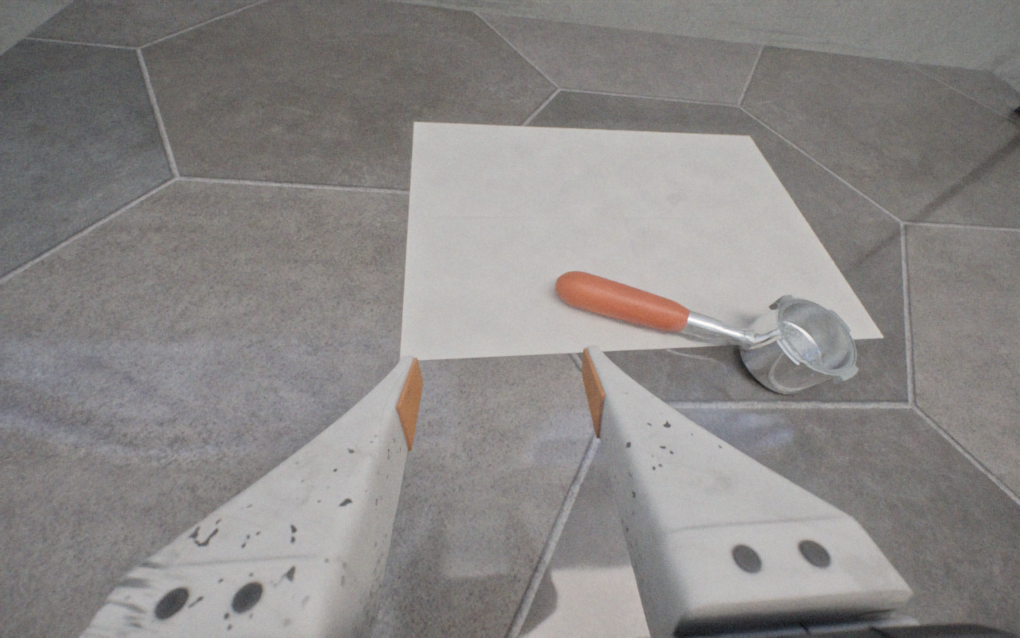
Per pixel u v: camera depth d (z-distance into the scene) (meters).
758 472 0.083
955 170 0.520
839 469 0.283
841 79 0.628
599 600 0.225
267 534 0.074
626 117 0.498
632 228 0.391
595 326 0.324
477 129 0.448
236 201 0.352
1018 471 0.298
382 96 0.462
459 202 0.383
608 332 0.323
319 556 0.070
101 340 0.272
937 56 0.874
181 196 0.348
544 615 0.219
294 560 0.069
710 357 0.321
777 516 0.074
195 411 0.255
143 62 0.445
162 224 0.330
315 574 0.068
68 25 0.466
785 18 0.786
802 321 0.317
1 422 0.239
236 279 0.310
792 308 0.308
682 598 0.065
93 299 0.287
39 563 0.206
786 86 0.593
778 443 0.288
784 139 0.513
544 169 0.424
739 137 0.502
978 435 0.311
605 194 0.414
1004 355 0.358
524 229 0.374
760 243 0.401
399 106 0.455
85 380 0.257
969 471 0.294
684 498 0.078
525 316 0.322
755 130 0.516
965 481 0.289
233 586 0.066
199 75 0.444
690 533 0.072
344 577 0.072
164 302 0.292
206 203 0.347
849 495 0.274
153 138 0.382
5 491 0.221
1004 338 0.370
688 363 0.316
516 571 0.228
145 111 0.401
